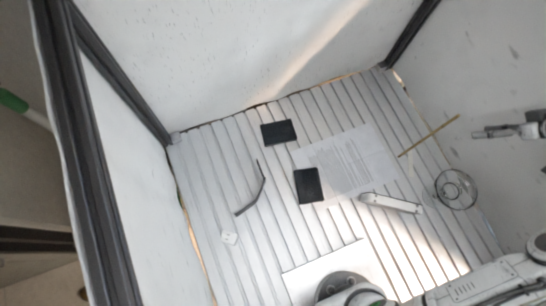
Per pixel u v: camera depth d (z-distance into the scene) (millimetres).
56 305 1626
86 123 330
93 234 294
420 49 929
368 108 1035
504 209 847
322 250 879
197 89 802
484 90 772
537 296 437
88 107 356
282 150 973
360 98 1041
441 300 490
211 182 933
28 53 684
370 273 849
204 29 610
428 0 800
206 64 716
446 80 872
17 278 1470
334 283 795
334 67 991
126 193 470
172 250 624
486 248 904
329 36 805
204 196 919
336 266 852
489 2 682
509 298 441
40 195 550
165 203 705
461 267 874
